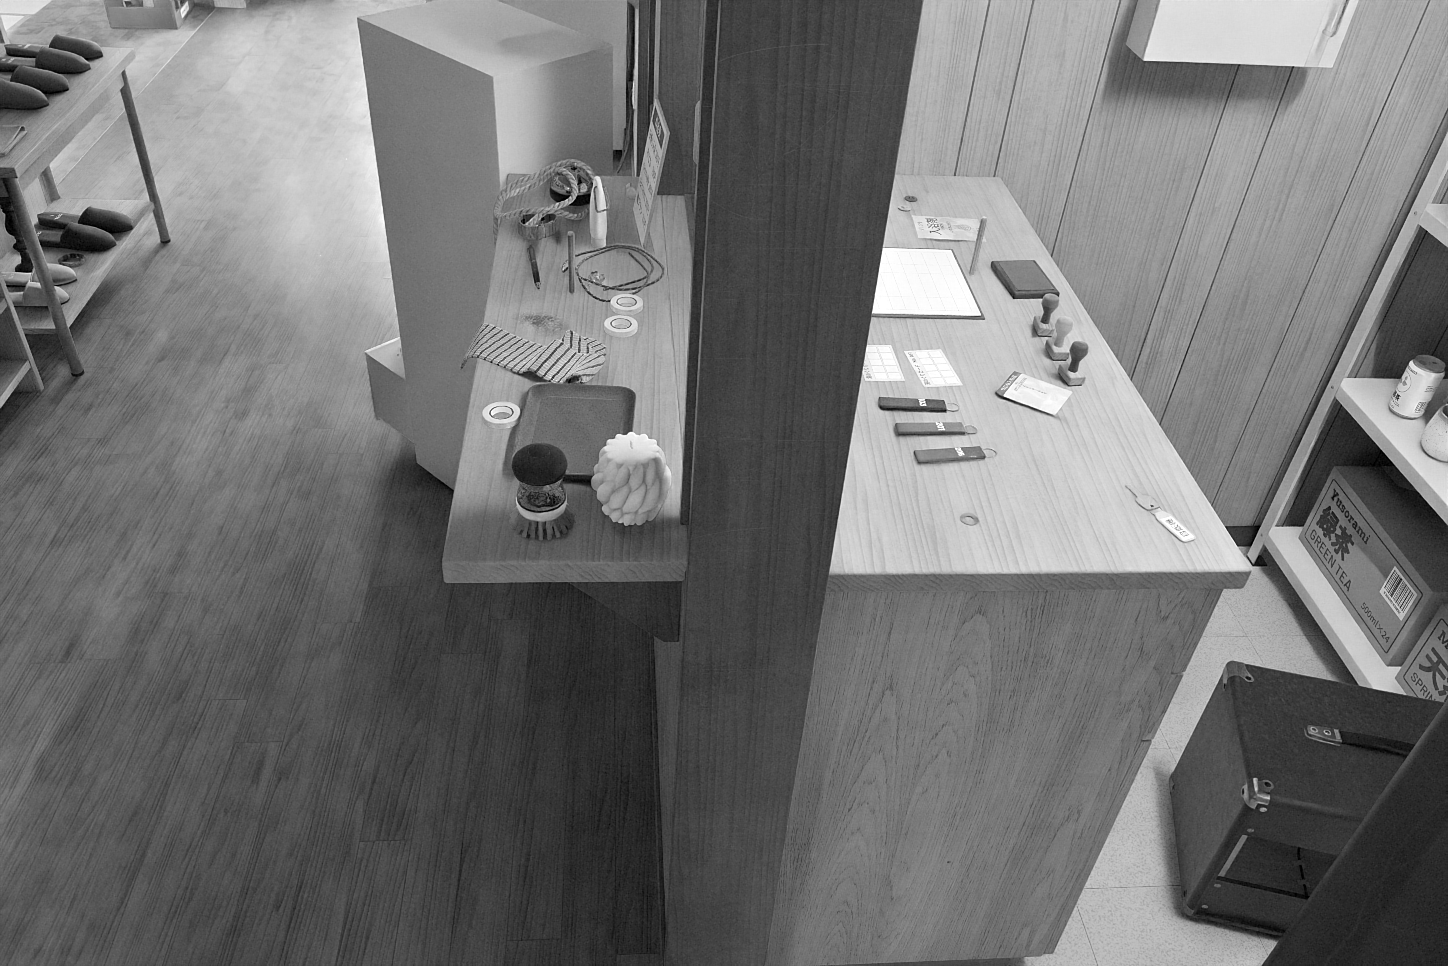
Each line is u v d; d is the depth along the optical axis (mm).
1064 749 1481
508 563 1225
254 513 2661
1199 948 1936
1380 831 113
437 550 2599
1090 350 1647
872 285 940
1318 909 123
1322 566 2564
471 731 2203
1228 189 2176
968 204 2018
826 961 1779
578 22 4051
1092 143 2096
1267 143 2122
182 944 1835
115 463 2773
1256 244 2256
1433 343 2442
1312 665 2479
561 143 2114
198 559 2529
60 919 1855
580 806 2084
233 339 3237
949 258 1838
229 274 3522
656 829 2019
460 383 2472
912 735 1439
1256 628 2559
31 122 2864
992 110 2043
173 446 2838
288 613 2418
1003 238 1919
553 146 2103
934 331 1662
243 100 4626
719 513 1084
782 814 1398
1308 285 2326
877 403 1506
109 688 2232
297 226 3796
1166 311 2340
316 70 4943
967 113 2044
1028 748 1474
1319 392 2503
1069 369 1567
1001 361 1608
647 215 1770
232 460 2809
